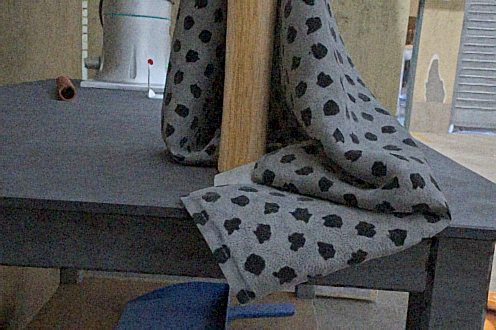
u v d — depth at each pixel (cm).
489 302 176.4
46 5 136.7
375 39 162.4
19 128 56.1
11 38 118.6
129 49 107.7
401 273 38.0
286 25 37.4
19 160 42.1
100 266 38.1
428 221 32.5
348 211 32.8
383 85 164.6
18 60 122.6
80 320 110.6
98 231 37.7
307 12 36.3
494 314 176.1
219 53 45.1
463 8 583.2
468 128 660.4
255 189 34.9
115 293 123.0
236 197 33.4
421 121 601.9
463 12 583.8
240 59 40.1
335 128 34.0
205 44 43.8
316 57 35.3
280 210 32.7
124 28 107.2
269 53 40.2
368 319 166.0
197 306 116.8
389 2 160.5
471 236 33.3
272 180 35.7
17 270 129.6
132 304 117.5
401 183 31.7
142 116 71.5
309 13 36.2
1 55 114.5
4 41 115.5
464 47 599.6
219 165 42.0
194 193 34.0
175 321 112.0
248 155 41.1
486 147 522.5
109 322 110.4
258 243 31.3
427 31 587.3
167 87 44.8
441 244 37.6
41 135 53.1
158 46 109.8
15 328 131.2
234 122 40.9
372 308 173.4
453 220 34.1
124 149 49.1
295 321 115.8
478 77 605.2
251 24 39.5
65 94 89.0
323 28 36.0
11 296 127.5
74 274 126.1
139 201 33.5
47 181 36.7
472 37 598.0
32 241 37.8
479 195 41.0
